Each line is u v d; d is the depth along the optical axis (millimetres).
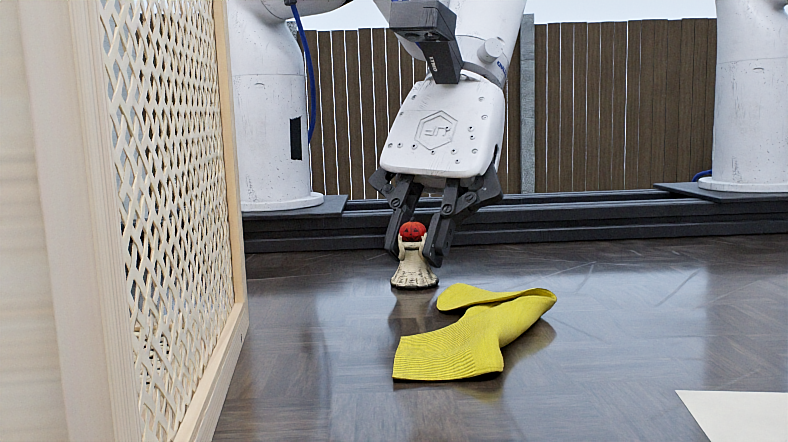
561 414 305
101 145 161
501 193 547
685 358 370
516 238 728
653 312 459
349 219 719
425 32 511
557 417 302
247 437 293
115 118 194
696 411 303
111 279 163
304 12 710
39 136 147
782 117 744
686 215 729
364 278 589
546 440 281
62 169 148
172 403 247
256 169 736
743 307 463
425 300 509
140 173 219
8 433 159
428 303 501
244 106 728
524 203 834
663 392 326
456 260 653
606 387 334
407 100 600
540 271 594
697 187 824
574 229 728
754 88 747
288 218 702
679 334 411
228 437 294
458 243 727
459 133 558
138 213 214
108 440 159
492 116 559
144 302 218
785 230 735
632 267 597
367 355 392
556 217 725
